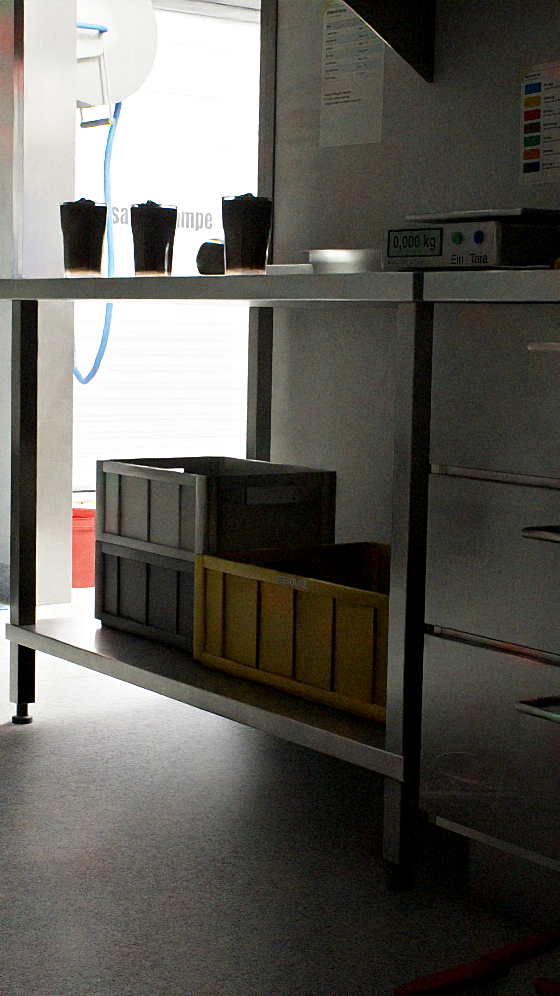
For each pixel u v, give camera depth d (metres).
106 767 3.153
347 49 3.561
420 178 3.390
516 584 2.232
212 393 8.462
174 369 8.325
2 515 4.949
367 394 3.554
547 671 2.192
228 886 2.505
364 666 2.692
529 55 3.130
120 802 2.927
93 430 8.102
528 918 2.357
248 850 2.677
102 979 2.143
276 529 3.238
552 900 2.317
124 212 8.088
